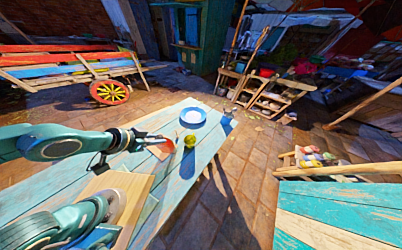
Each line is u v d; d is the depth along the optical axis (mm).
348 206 510
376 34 2082
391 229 381
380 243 381
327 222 535
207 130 630
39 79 1066
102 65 1330
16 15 2330
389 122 1769
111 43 3471
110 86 1577
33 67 992
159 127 612
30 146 96
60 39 2672
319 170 682
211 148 534
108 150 180
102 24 3371
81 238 220
